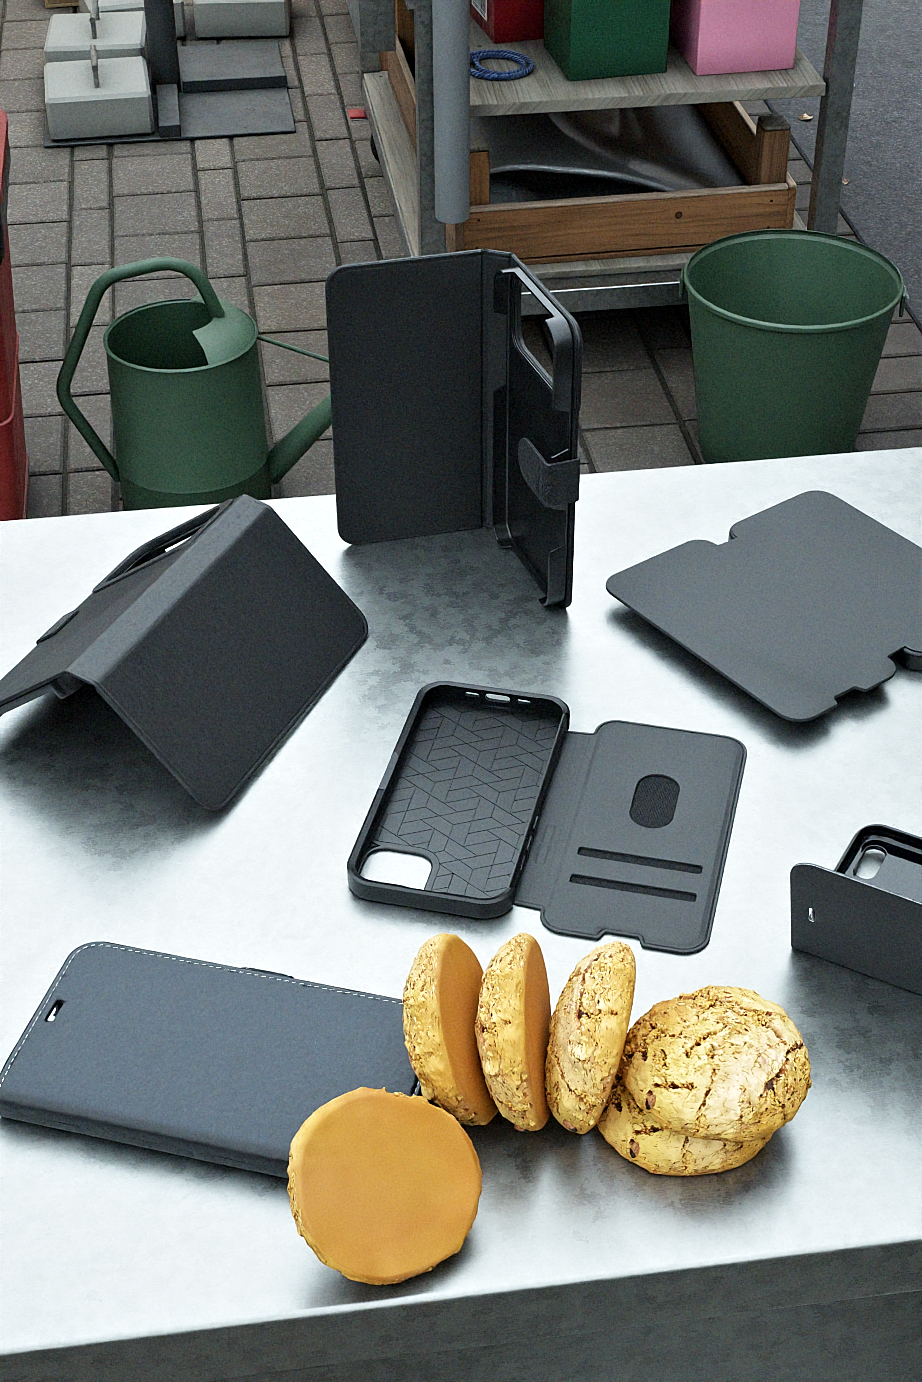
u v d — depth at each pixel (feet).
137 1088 2.597
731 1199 2.525
